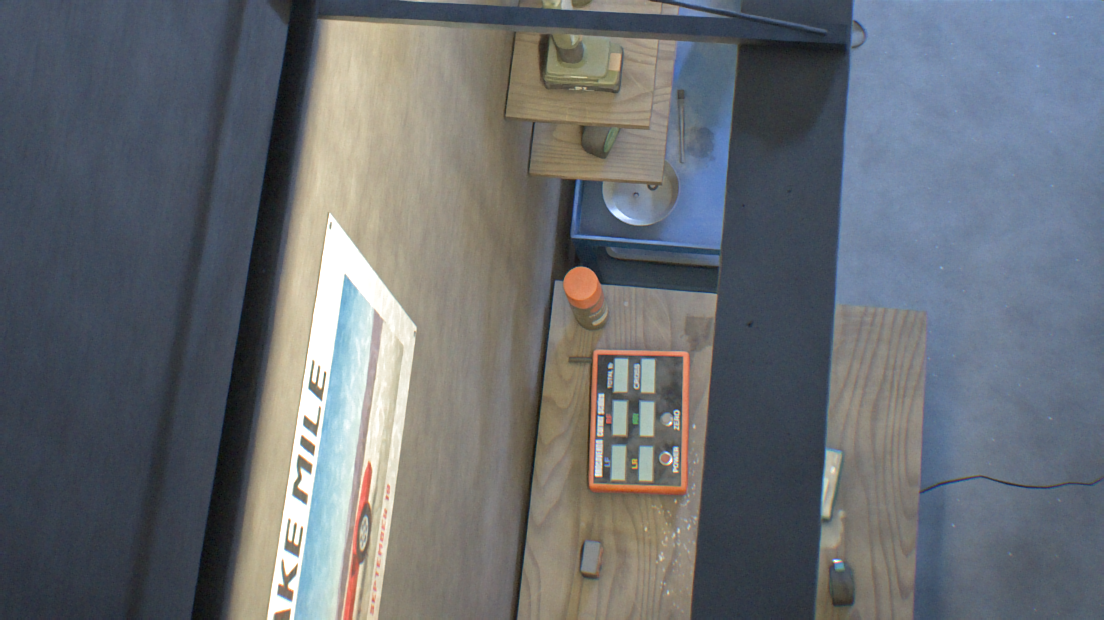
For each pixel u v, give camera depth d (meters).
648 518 3.710
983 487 4.484
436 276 2.849
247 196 1.934
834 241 1.913
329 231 2.241
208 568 1.720
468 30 2.970
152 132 1.662
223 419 1.776
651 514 3.712
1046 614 4.368
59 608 1.524
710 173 3.991
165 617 1.771
